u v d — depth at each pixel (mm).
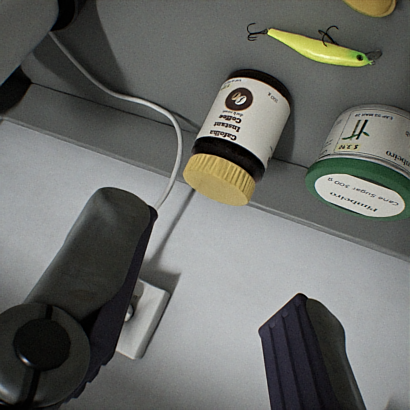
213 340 458
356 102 342
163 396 444
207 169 330
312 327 81
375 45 280
